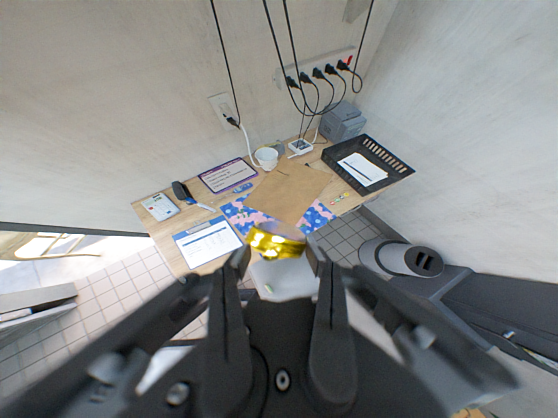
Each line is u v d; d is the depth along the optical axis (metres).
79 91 0.270
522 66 0.339
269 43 0.344
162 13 0.242
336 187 0.588
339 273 0.078
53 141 0.312
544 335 0.462
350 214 1.326
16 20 0.194
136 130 0.367
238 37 0.310
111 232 0.650
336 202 0.564
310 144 0.617
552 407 0.520
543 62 0.319
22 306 0.855
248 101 0.441
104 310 1.049
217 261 0.484
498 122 0.418
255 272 0.724
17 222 0.422
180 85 0.333
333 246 1.223
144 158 0.439
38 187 0.371
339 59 0.436
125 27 0.237
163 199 0.544
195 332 1.008
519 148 0.423
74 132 0.315
